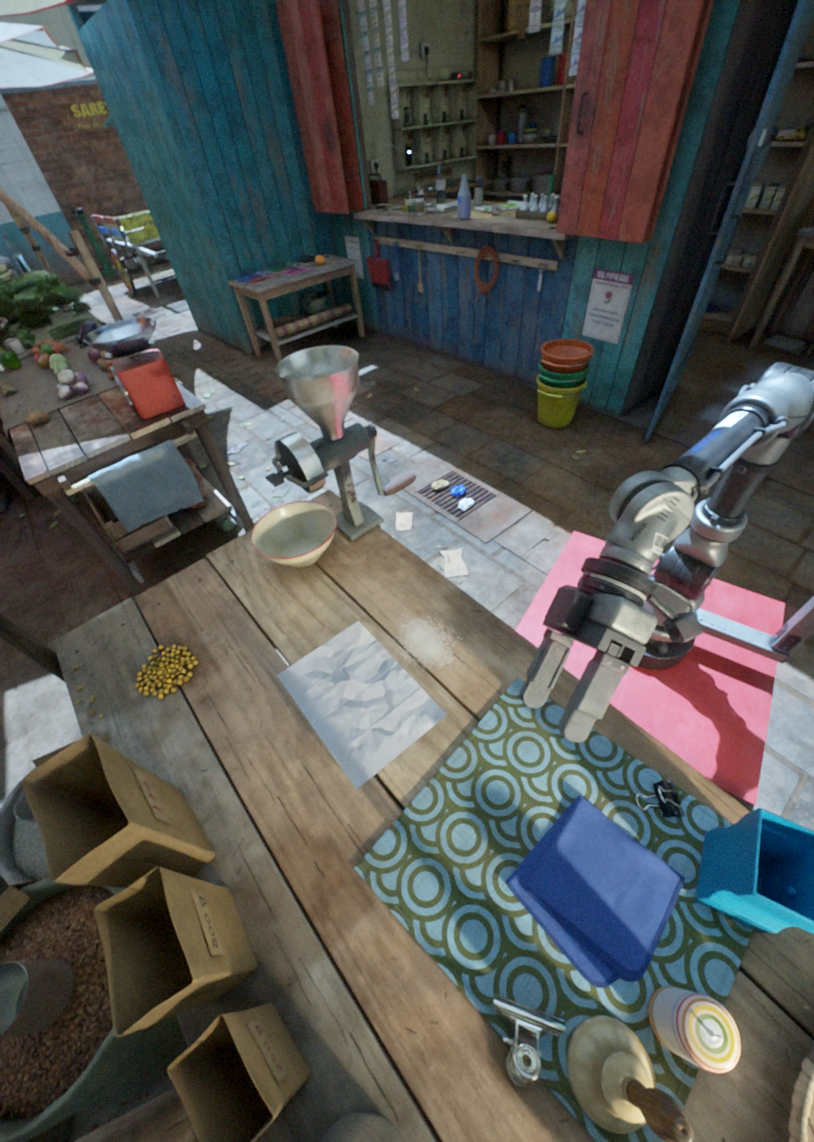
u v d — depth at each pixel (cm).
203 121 272.0
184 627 77.8
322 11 243.2
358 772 58.3
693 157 166.2
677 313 231.9
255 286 309.4
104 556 166.0
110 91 297.2
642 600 38.3
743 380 276.5
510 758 57.4
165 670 71.4
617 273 213.2
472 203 298.4
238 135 287.6
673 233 186.2
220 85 266.8
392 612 75.8
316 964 45.1
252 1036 35.1
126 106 291.8
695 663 85.3
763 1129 34.4
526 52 337.4
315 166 305.5
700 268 220.5
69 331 224.6
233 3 248.2
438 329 330.6
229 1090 35.5
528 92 328.3
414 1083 38.6
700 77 151.3
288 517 88.7
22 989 53.2
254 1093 37.5
